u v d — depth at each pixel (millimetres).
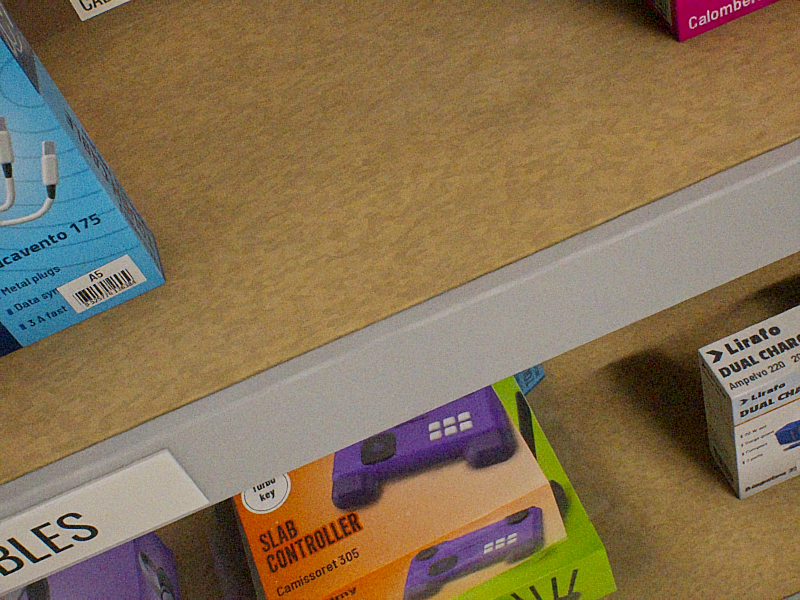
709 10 428
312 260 420
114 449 390
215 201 458
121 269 423
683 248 398
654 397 779
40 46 576
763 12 434
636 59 438
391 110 462
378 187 435
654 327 816
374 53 490
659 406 774
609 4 464
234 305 417
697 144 400
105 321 432
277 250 429
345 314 398
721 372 638
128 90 527
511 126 435
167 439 389
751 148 392
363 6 514
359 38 500
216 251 439
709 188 386
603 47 448
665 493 732
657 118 414
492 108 444
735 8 431
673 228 389
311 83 489
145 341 419
